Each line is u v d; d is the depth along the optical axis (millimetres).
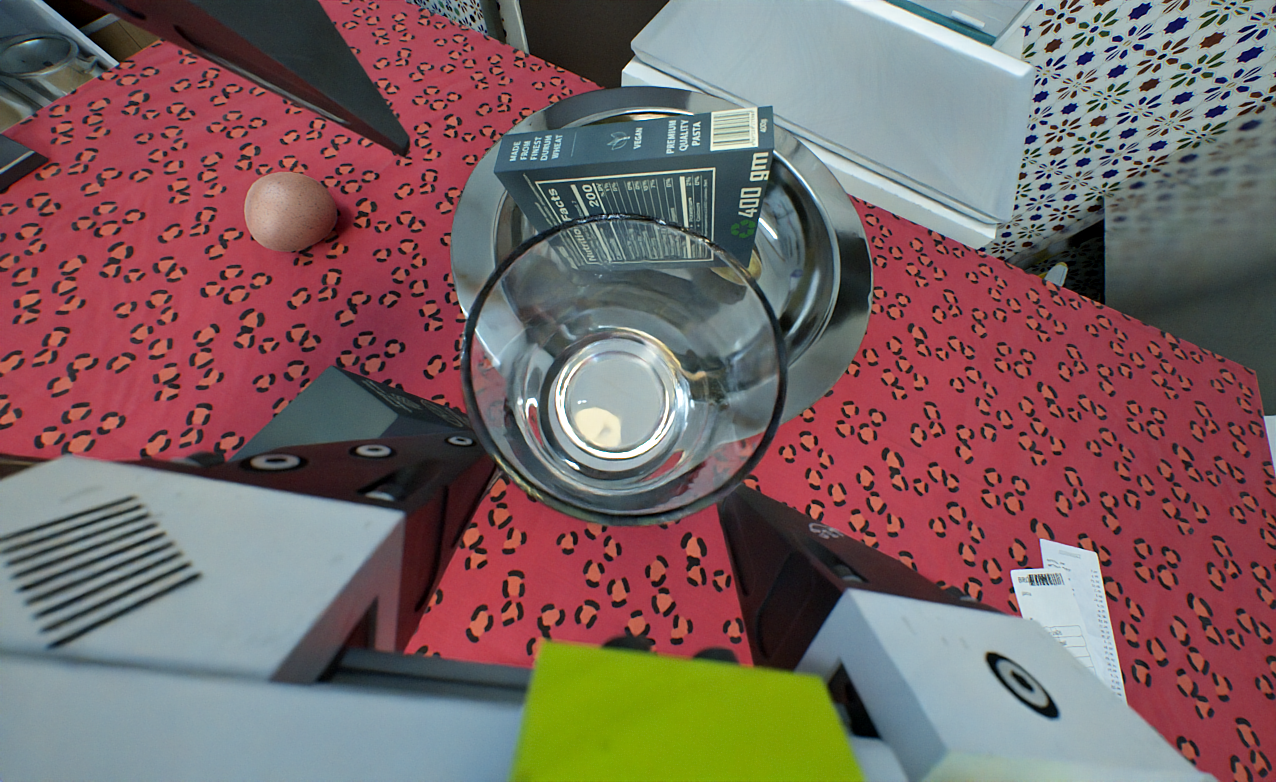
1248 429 384
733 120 213
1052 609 301
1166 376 397
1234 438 379
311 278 335
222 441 282
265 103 399
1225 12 574
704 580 283
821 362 293
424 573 66
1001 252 1063
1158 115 698
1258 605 321
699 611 276
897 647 51
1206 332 556
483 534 279
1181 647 302
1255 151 606
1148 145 738
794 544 76
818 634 63
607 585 275
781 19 593
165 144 369
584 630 264
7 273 309
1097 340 405
